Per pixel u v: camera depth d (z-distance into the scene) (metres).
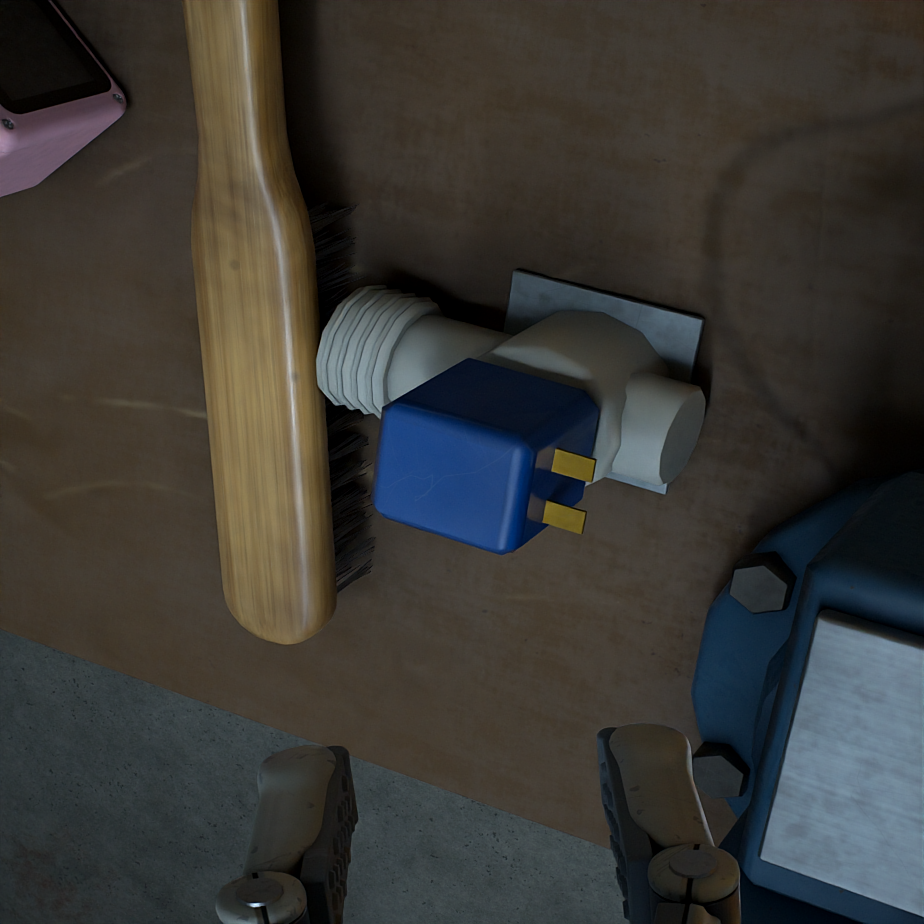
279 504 0.480
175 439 0.536
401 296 0.461
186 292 0.513
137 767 1.912
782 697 0.377
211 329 0.468
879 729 0.360
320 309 0.477
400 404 0.405
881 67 0.404
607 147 0.440
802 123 0.417
